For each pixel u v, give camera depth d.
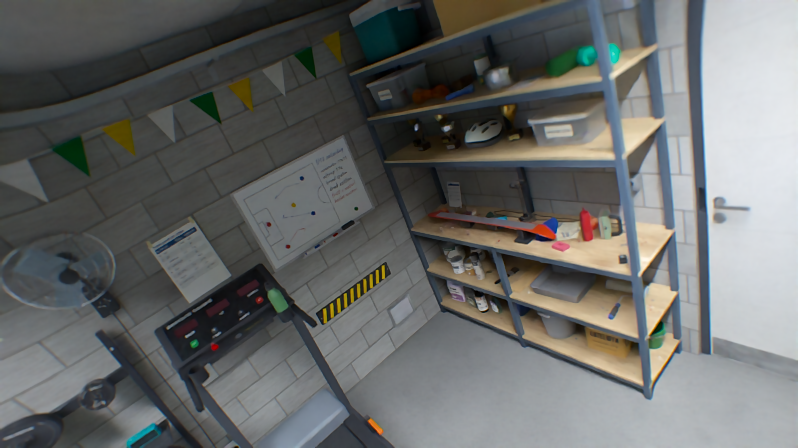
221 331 2.295
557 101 2.244
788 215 1.736
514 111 2.243
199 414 2.628
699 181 1.910
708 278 2.138
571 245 2.307
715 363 2.313
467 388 2.875
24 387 2.092
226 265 2.596
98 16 1.511
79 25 1.540
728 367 2.266
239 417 2.793
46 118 1.841
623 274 1.976
